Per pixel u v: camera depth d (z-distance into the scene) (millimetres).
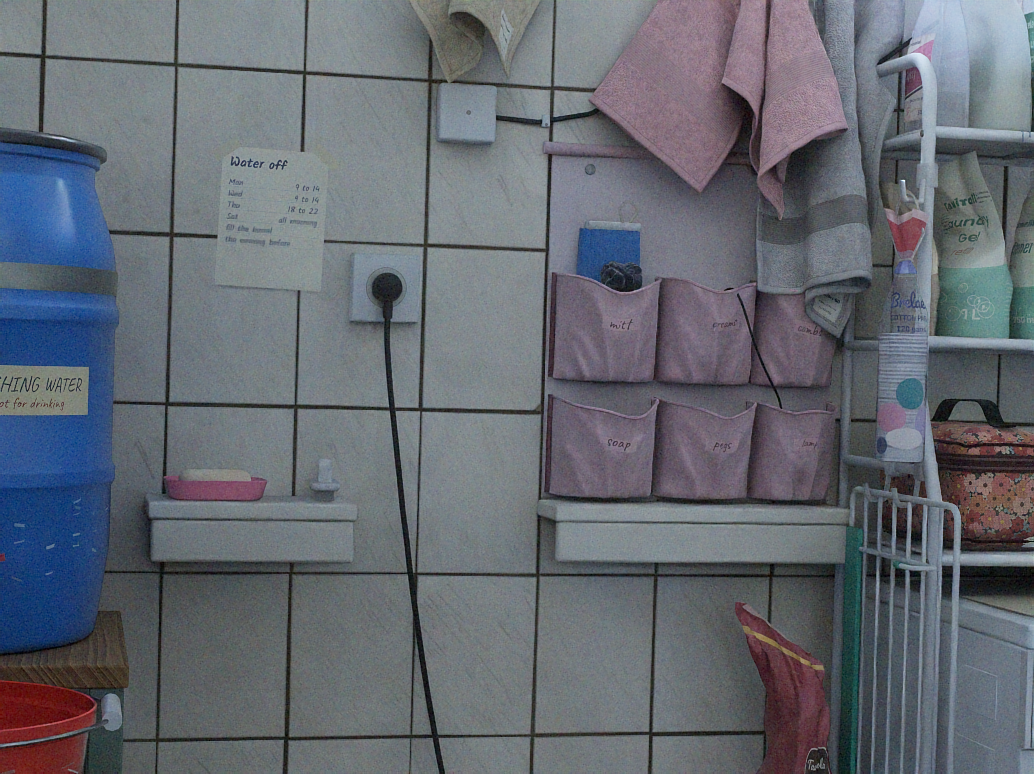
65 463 2003
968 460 2296
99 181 2345
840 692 2540
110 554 2357
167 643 2375
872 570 2577
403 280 2402
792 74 2384
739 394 2524
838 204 2405
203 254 2375
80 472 2019
